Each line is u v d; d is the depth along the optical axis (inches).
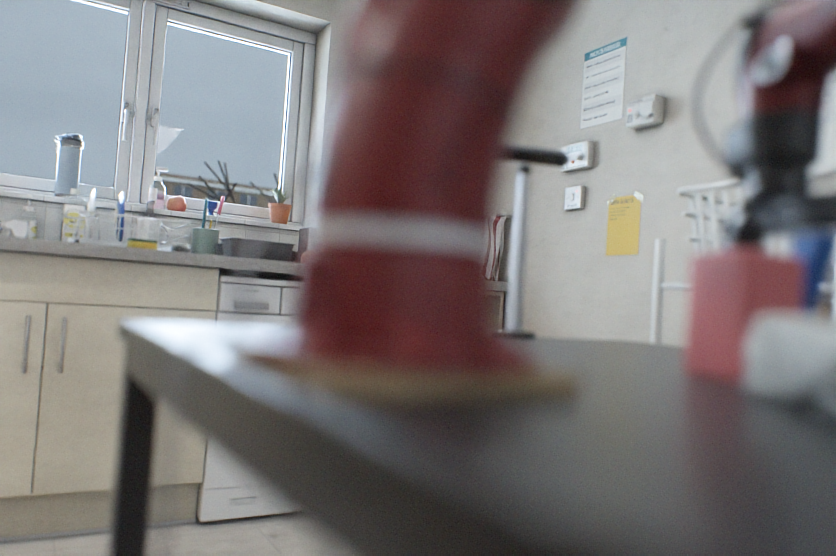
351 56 18.41
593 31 101.19
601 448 11.05
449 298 17.19
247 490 91.10
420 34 17.07
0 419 76.45
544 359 30.25
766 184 28.55
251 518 92.77
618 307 92.79
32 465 78.05
